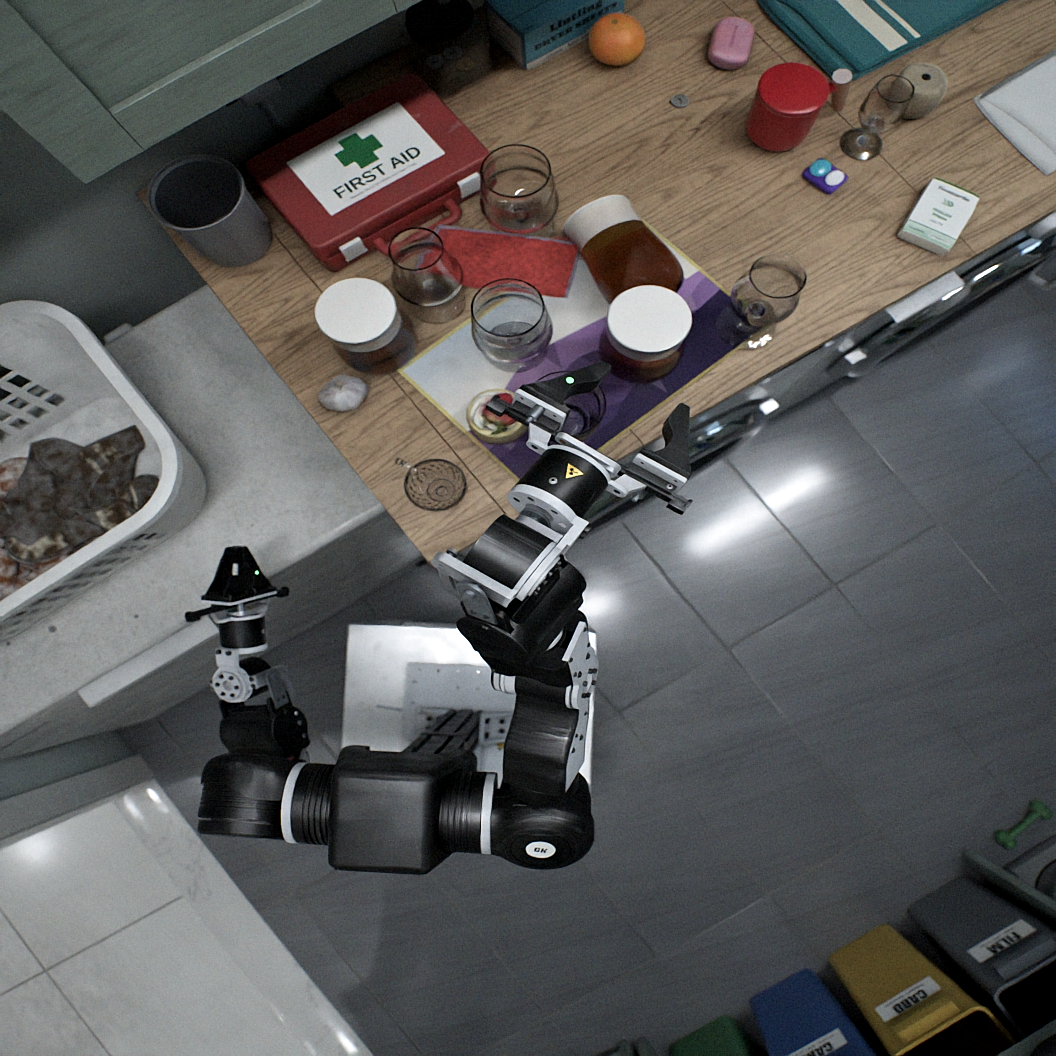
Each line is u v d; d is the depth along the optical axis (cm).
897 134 118.4
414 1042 200.8
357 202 111.3
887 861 201.2
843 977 186.3
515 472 114.9
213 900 206.1
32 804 162.5
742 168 118.6
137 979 204.9
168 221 108.6
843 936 199.5
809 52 119.2
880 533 210.1
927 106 114.4
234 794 89.5
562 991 200.8
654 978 200.3
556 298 117.4
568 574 70.5
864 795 203.2
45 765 177.3
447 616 212.1
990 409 212.4
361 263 119.3
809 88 107.0
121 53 63.5
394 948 203.5
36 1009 204.9
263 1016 202.7
